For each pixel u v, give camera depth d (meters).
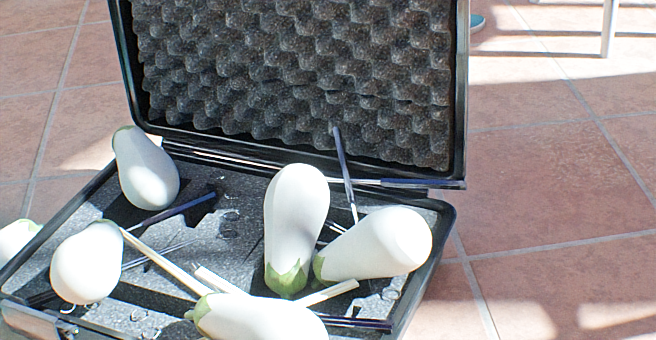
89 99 1.508
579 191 1.200
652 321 0.972
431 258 0.983
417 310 1.021
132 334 0.911
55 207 1.236
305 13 1.033
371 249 0.914
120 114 1.455
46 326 0.891
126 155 1.102
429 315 1.013
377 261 0.915
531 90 1.448
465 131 1.015
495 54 1.566
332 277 0.979
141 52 1.165
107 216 1.114
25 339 1.005
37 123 1.449
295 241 0.985
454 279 1.063
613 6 1.481
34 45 1.726
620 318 0.982
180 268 1.000
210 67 1.144
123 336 0.896
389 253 0.905
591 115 1.371
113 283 0.911
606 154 1.275
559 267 1.068
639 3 1.748
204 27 1.112
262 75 1.097
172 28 1.131
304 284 0.988
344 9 1.018
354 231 0.944
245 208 1.093
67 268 0.877
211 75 1.132
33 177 1.307
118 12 1.121
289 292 0.985
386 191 1.092
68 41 1.728
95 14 1.837
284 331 0.795
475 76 1.498
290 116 1.145
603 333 0.964
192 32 1.102
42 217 1.217
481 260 1.090
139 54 1.164
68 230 1.072
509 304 1.019
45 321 0.888
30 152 1.370
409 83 1.026
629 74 1.484
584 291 1.027
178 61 1.161
